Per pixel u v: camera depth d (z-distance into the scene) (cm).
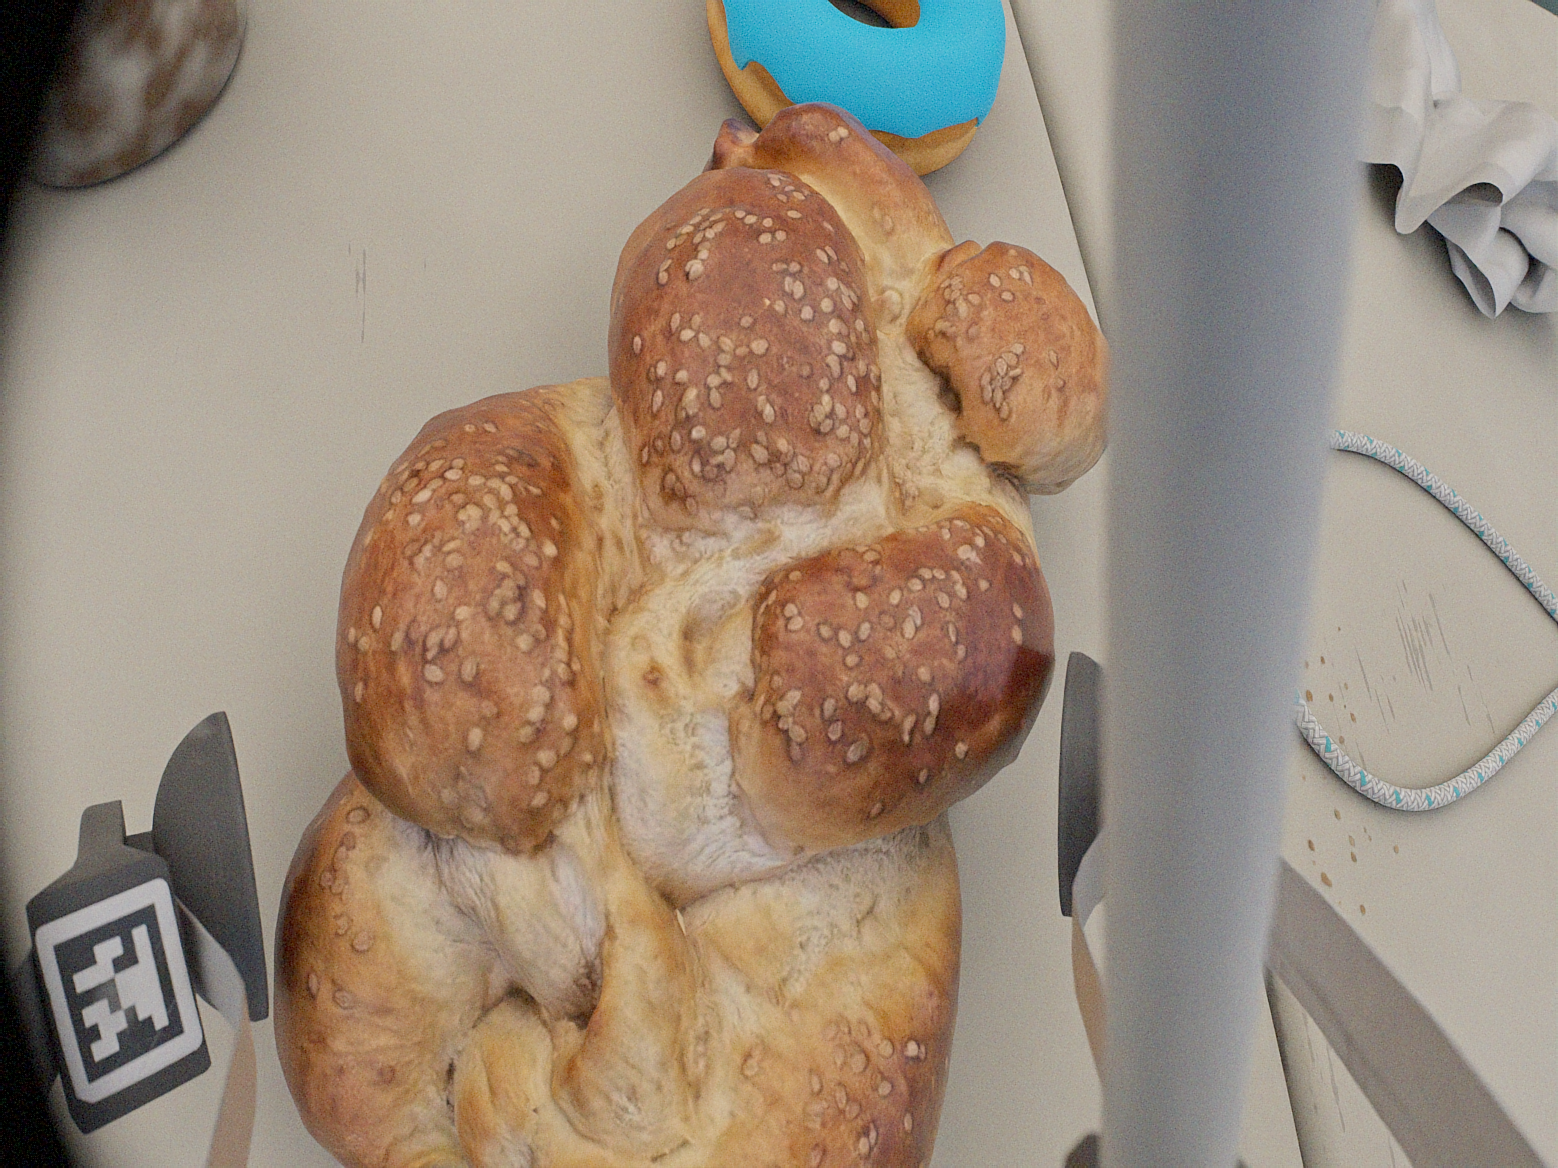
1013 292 17.9
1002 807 21.2
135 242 17.7
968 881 20.4
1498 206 31.1
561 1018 13.2
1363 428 30.4
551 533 13.2
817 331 14.8
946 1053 15.1
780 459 14.3
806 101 22.3
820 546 14.9
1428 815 26.2
